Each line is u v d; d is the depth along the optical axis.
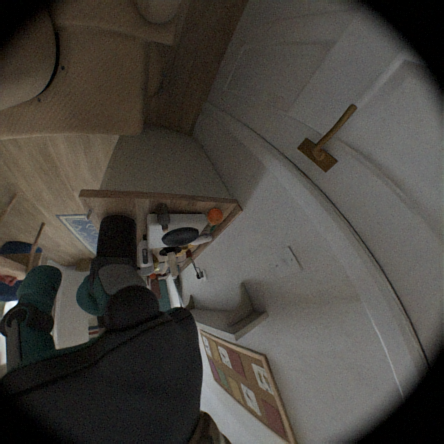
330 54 0.175
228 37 0.475
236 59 0.474
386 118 0.132
